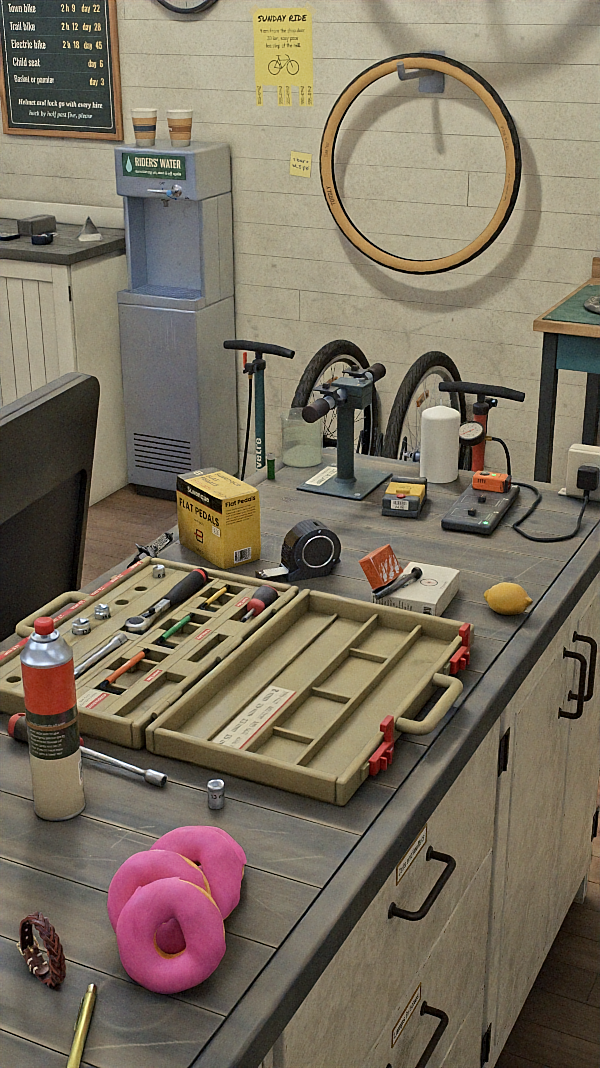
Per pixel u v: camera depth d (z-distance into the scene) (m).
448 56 4.097
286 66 4.337
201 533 2.159
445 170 4.226
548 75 3.986
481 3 4.000
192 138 4.580
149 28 4.508
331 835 1.477
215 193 4.454
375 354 4.559
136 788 1.564
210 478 2.171
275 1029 1.244
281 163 4.466
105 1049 1.188
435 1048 1.835
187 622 1.906
